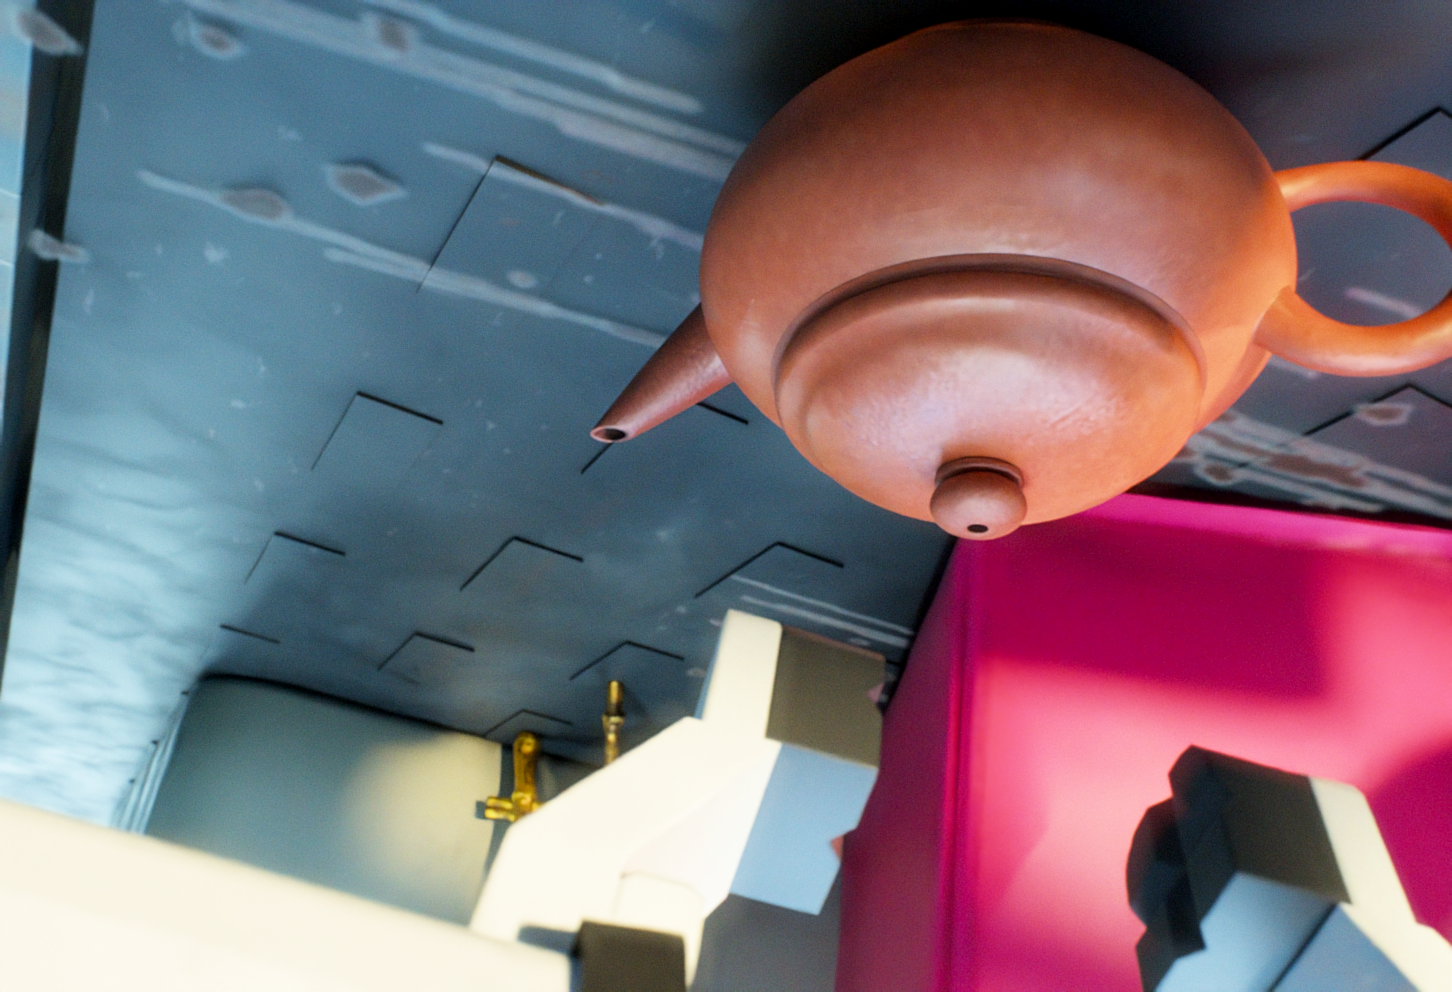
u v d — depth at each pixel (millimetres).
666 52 210
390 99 227
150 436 350
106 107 237
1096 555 298
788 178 177
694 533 362
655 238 251
